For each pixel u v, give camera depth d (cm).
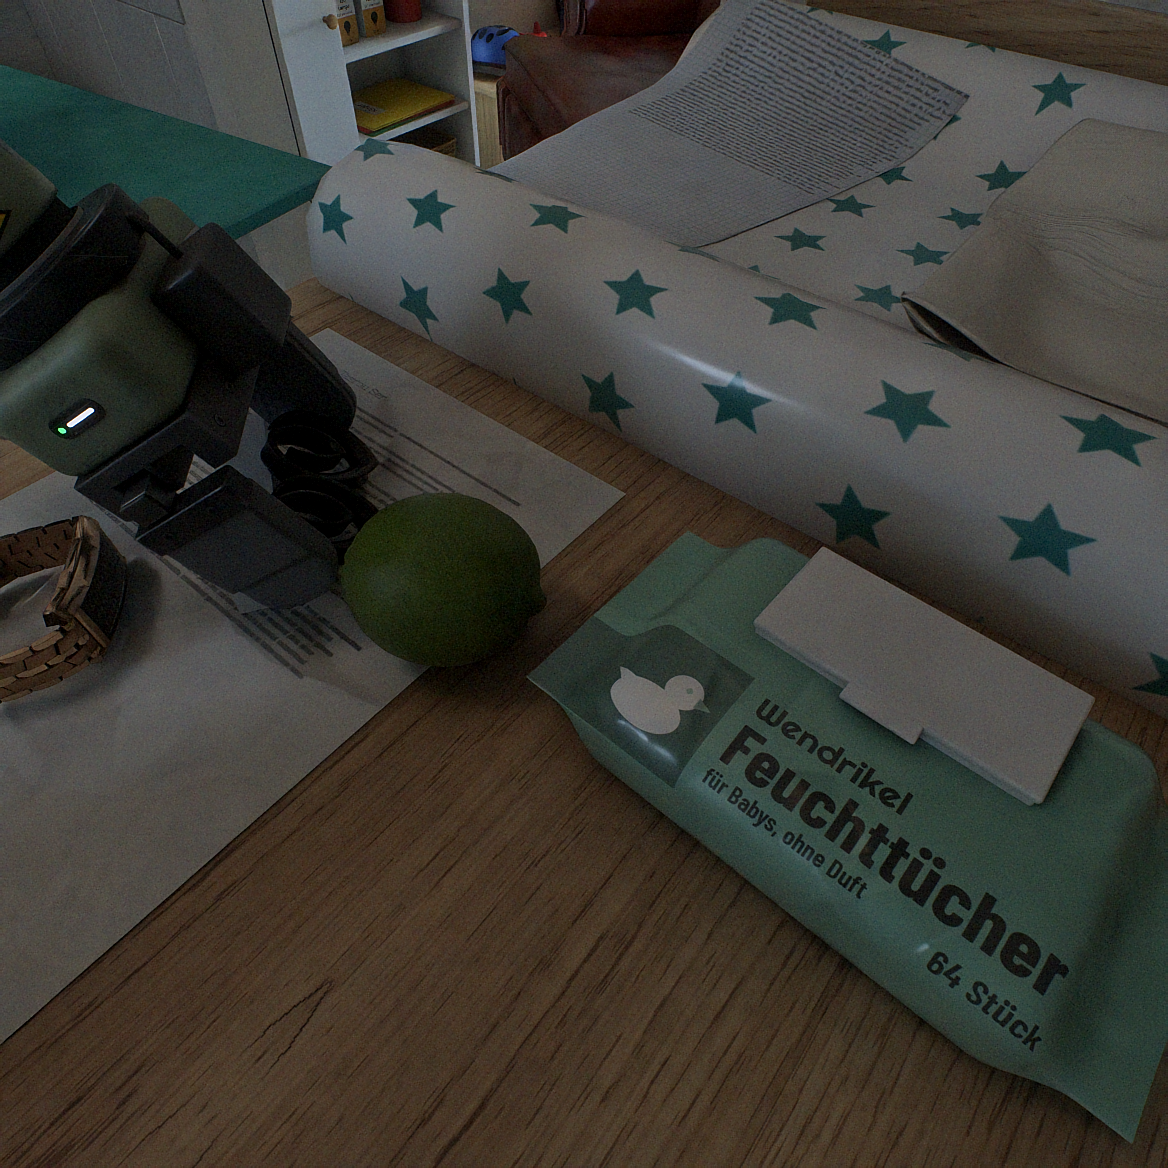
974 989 19.1
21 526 33.8
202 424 24.2
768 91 58.9
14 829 25.2
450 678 29.3
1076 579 27.4
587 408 38.2
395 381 41.0
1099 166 46.0
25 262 22.8
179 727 27.7
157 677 29.0
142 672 29.1
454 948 23.2
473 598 25.5
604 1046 21.7
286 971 22.7
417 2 208.9
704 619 25.4
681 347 33.2
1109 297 41.5
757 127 56.9
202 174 54.9
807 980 22.9
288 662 29.5
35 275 22.2
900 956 20.1
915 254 45.4
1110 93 50.7
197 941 23.2
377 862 24.8
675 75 61.8
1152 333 38.9
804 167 52.9
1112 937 20.9
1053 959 19.1
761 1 60.3
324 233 43.2
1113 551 26.4
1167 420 33.9
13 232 22.2
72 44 148.5
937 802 21.5
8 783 26.2
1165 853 23.3
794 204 49.3
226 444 24.8
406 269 40.6
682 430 34.8
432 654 26.4
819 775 22.0
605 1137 20.4
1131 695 29.0
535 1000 22.4
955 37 59.8
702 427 34.0
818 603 25.2
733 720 23.1
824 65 57.8
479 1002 22.3
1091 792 21.8
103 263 22.8
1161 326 39.9
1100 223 43.3
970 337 34.2
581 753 27.4
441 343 43.0
